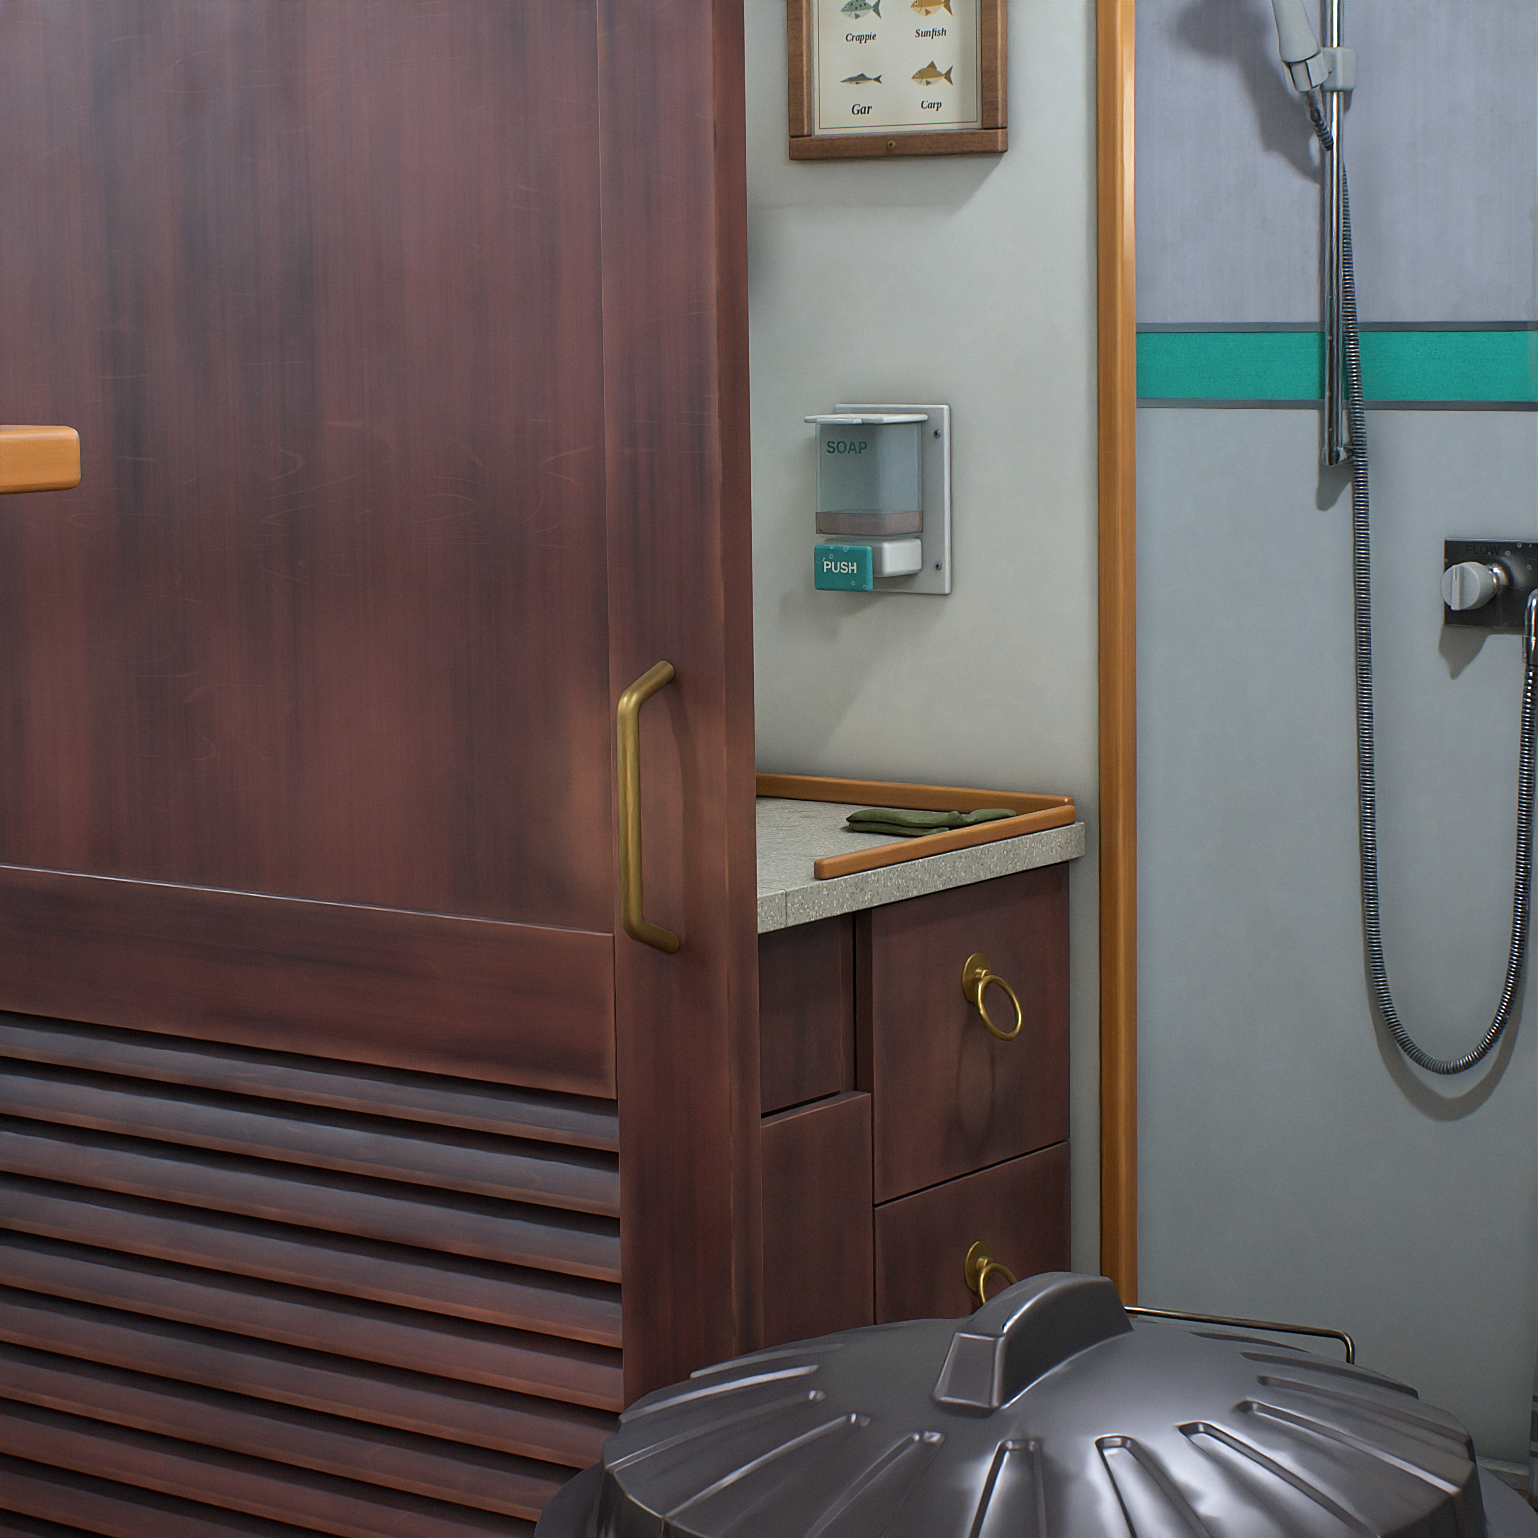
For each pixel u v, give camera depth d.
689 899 2.225
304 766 2.408
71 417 2.499
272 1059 2.461
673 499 2.201
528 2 2.235
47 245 2.495
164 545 2.461
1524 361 3.853
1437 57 3.873
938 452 3.344
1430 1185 4.016
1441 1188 4.009
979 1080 3.205
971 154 3.301
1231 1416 1.936
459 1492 2.389
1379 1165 4.050
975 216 3.305
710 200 2.162
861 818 3.239
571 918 2.291
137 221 2.444
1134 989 3.309
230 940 2.453
